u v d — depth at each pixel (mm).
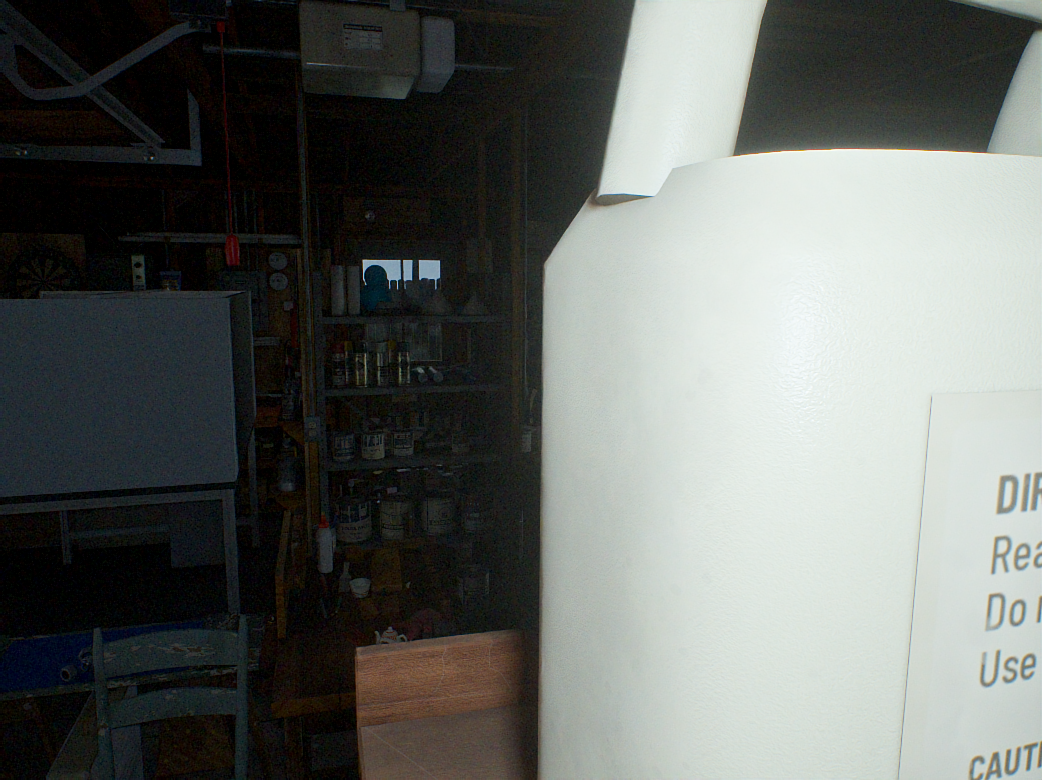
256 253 5484
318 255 5600
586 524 149
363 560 2461
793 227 107
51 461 3052
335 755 2831
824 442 107
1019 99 193
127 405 3100
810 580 110
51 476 3060
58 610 4042
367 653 305
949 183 110
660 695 127
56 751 2315
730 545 114
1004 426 110
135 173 5332
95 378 3052
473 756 288
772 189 111
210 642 2000
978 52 2329
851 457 107
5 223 5175
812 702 113
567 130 4260
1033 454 112
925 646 112
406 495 3751
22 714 2317
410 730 304
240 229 5560
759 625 113
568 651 161
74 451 3070
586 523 149
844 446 107
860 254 103
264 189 5479
